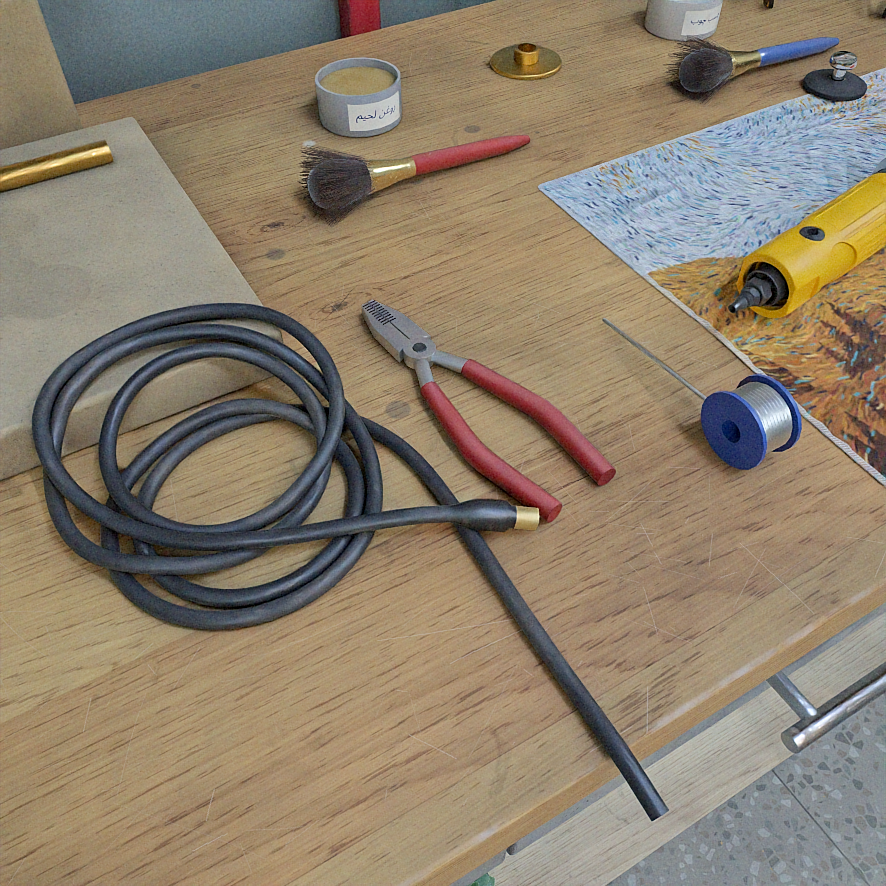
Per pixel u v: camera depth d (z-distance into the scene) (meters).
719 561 0.364
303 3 0.713
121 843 0.290
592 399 0.431
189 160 0.593
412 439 0.414
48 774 0.306
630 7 0.767
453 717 0.319
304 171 0.540
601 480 0.388
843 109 0.632
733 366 0.447
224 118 0.634
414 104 0.646
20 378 0.402
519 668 0.332
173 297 0.443
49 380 0.387
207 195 0.563
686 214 0.541
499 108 0.640
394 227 0.536
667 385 0.437
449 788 0.301
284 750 0.311
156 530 0.360
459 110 0.639
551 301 0.485
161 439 0.403
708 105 0.640
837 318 0.470
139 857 0.287
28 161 0.511
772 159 0.585
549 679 0.329
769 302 0.456
